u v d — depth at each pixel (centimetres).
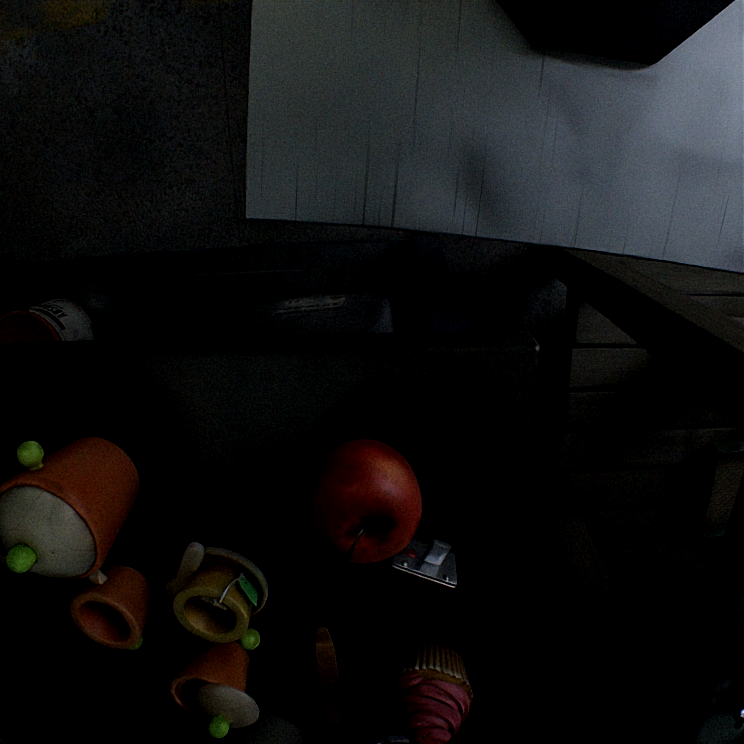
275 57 32.3
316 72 32.5
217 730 31.5
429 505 31.4
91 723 42.3
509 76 31.5
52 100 105.3
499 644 35.6
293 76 32.7
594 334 91.2
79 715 43.0
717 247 34.2
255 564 34.4
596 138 32.4
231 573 32.8
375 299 86.2
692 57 29.8
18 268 97.9
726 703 40.8
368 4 30.6
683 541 104.0
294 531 33.0
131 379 30.0
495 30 30.5
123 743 40.6
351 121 33.5
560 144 32.8
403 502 25.6
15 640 36.4
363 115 33.3
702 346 46.3
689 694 42.2
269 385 29.3
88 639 39.9
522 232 35.3
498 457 29.8
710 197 33.0
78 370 30.1
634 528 106.0
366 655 37.0
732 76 29.9
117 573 34.4
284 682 39.2
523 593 95.1
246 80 101.5
